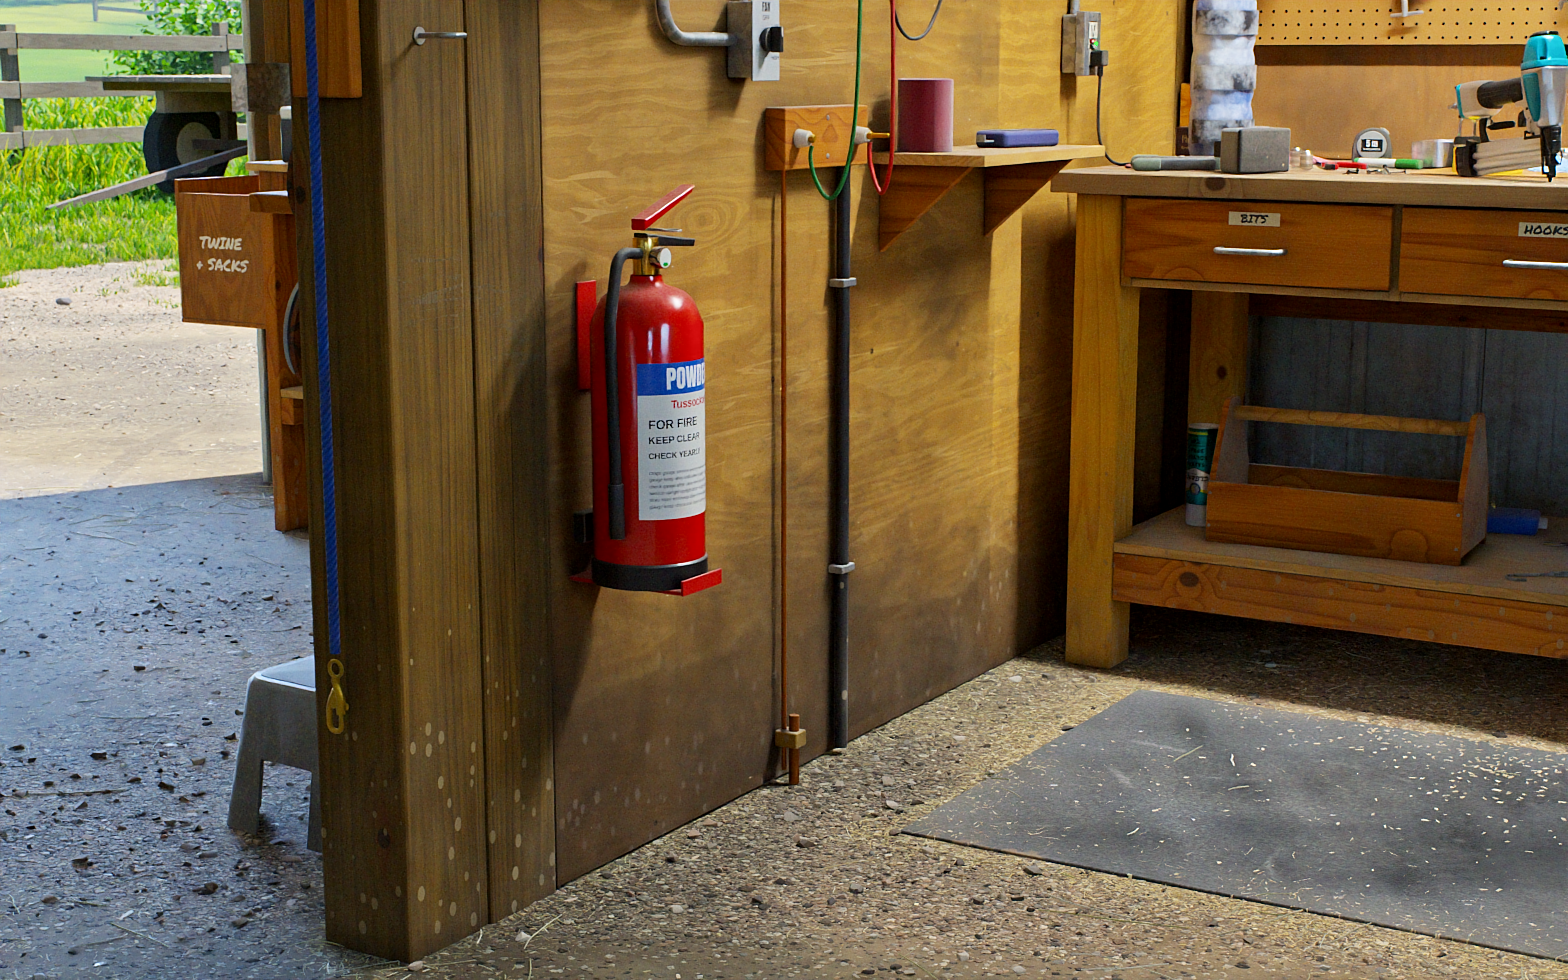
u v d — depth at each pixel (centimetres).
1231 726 379.7
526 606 292.1
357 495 270.8
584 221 294.4
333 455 271.8
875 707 375.8
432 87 266.3
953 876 311.2
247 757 327.0
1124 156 440.7
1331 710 390.2
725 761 337.8
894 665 380.7
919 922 294.5
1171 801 341.4
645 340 284.5
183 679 409.1
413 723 275.2
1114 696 398.7
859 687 370.3
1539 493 453.1
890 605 377.3
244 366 821.8
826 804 341.0
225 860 316.7
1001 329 402.3
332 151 263.8
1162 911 298.3
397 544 269.4
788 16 331.5
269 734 324.3
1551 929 291.3
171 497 577.4
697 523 293.0
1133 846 321.9
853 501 362.9
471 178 274.2
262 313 531.8
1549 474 451.4
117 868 313.6
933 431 384.1
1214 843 323.1
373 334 265.3
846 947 286.1
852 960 281.9
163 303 1032.3
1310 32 439.1
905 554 380.0
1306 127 444.9
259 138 580.2
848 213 347.1
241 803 327.9
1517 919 294.7
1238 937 289.4
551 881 303.0
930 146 352.8
